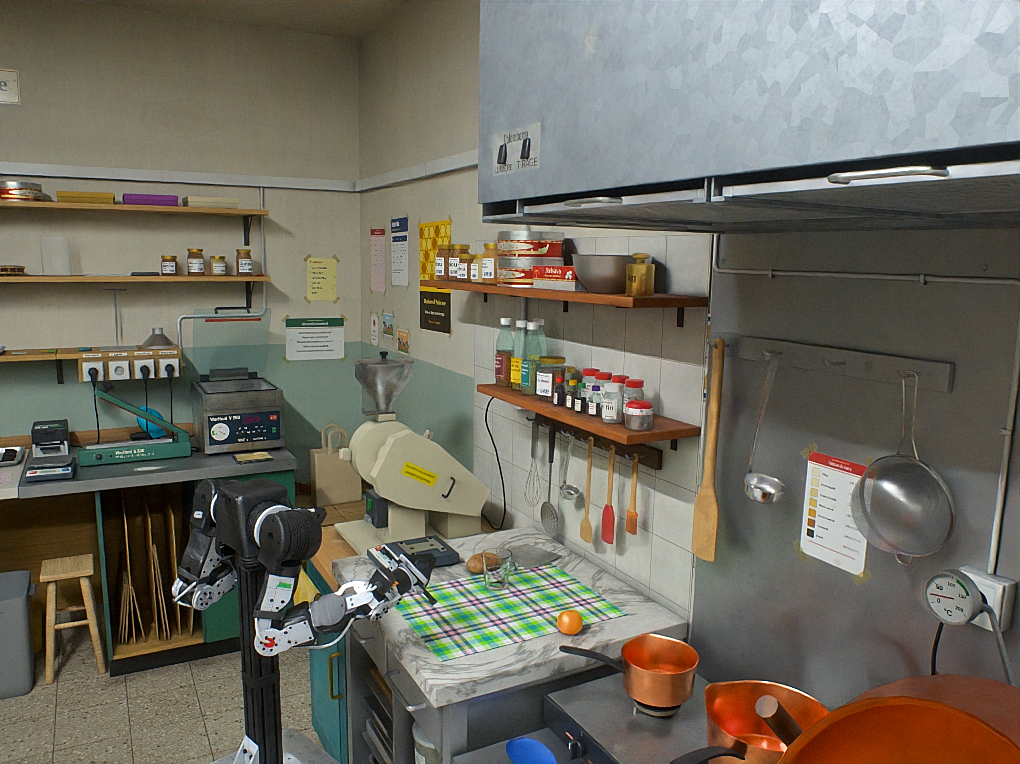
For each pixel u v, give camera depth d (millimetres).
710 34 856
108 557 3579
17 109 3159
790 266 1531
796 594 1567
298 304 3847
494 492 2754
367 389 2504
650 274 1684
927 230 1272
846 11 702
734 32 825
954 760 1011
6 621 2914
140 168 3416
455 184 2902
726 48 837
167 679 3150
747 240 1627
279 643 1567
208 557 1745
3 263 3218
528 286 2126
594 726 1554
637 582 2041
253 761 1716
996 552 1196
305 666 3284
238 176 3587
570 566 2184
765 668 1654
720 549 1757
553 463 2383
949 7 617
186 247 3558
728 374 1702
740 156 830
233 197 3624
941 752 1016
